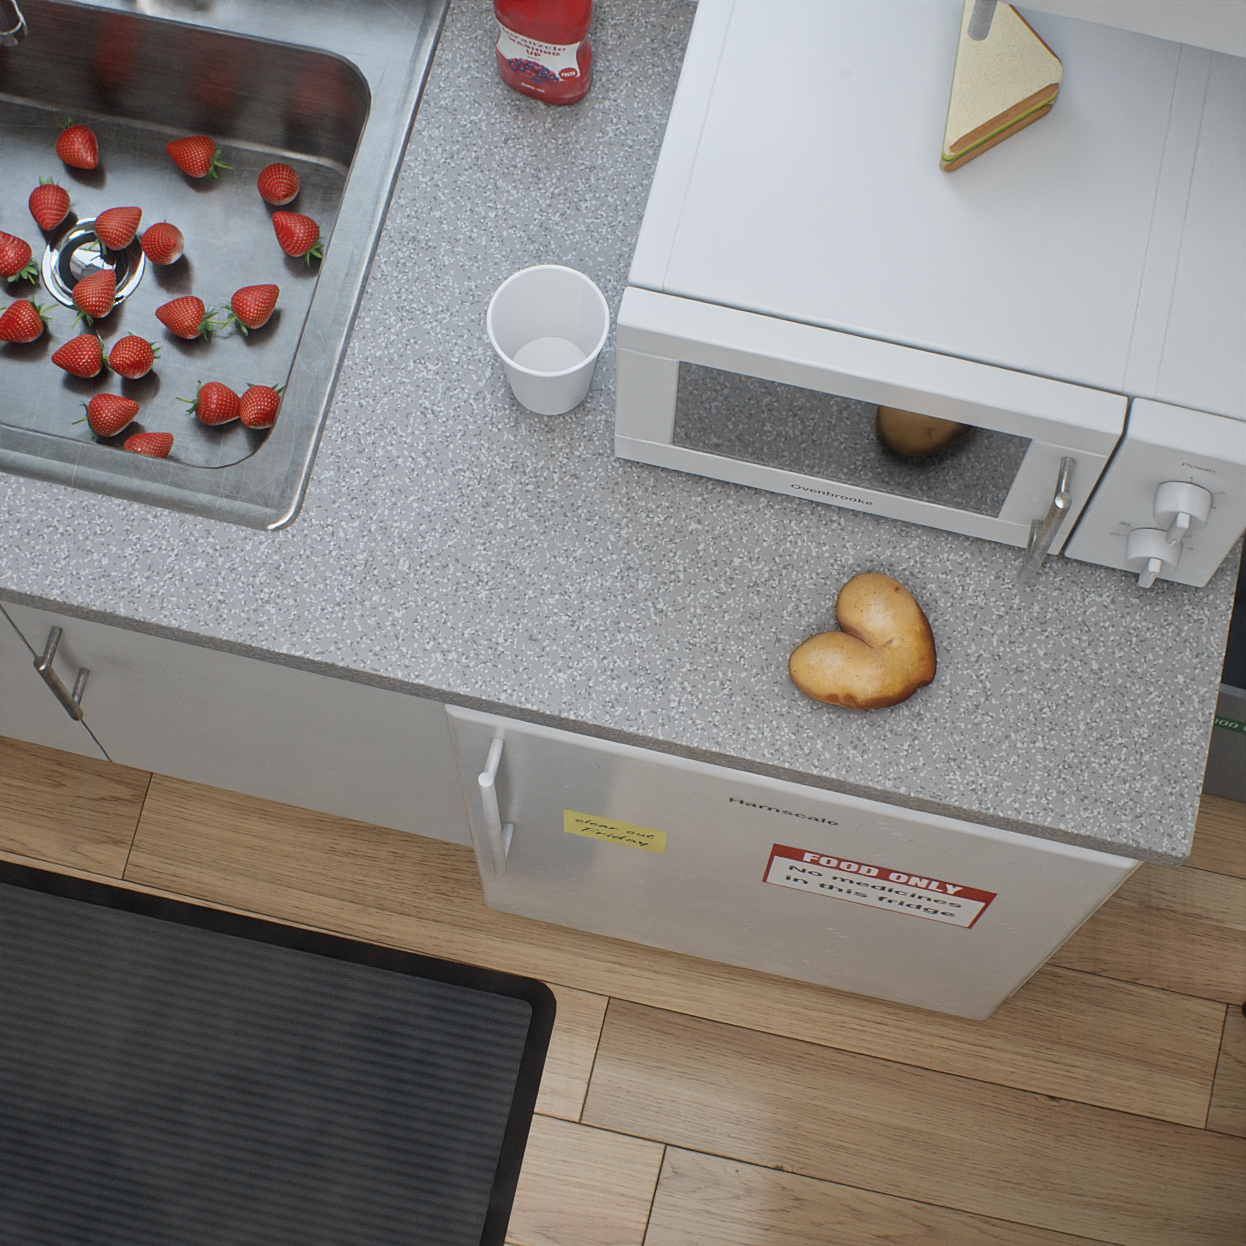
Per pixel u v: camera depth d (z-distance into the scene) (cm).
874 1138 273.9
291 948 279.5
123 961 278.8
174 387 219.6
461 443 200.0
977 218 176.1
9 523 198.0
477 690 194.1
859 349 173.4
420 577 196.7
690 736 193.1
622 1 211.7
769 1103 275.0
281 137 224.4
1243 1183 272.3
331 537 197.7
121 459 199.3
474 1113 274.0
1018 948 233.8
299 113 220.0
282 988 278.0
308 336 202.4
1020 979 247.3
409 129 207.8
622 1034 277.2
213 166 225.1
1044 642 195.3
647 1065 276.2
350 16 210.9
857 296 174.3
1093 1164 273.0
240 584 196.5
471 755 211.9
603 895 254.6
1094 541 191.1
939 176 177.1
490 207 206.0
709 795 205.9
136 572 196.8
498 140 207.8
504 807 227.4
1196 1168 272.8
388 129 207.8
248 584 196.5
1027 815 191.3
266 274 222.8
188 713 240.0
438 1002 277.6
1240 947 280.0
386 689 198.0
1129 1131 274.0
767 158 177.4
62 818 284.1
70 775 285.5
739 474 195.3
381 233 205.3
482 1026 276.8
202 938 279.5
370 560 197.1
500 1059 275.8
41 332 219.3
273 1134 273.3
